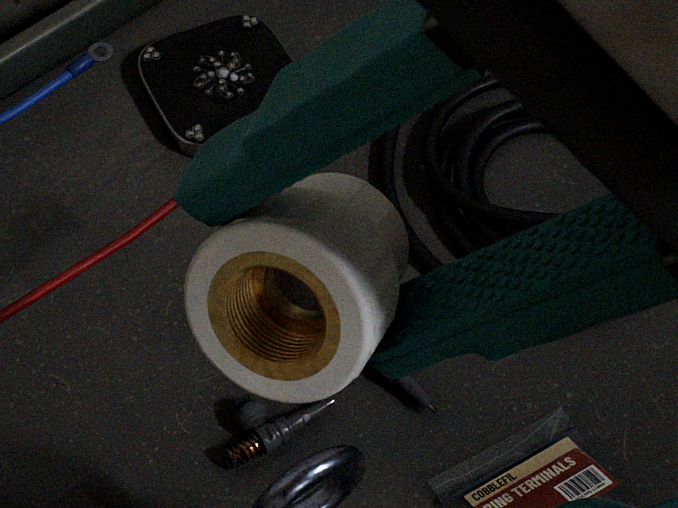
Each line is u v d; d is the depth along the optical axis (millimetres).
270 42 652
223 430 552
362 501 540
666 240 259
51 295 581
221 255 319
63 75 549
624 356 584
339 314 314
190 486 538
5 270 586
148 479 539
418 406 564
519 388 572
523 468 545
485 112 643
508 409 567
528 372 577
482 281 321
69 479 536
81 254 593
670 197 250
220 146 319
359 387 567
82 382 559
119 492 535
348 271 309
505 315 311
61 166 617
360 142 283
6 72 628
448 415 563
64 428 548
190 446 547
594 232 297
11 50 624
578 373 578
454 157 630
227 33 653
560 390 573
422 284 343
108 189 612
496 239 598
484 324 316
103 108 637
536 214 597
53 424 548
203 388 562
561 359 581
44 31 631
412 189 624
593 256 293
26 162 617
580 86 237
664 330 593
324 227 314
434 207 615
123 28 664
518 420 564
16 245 593
